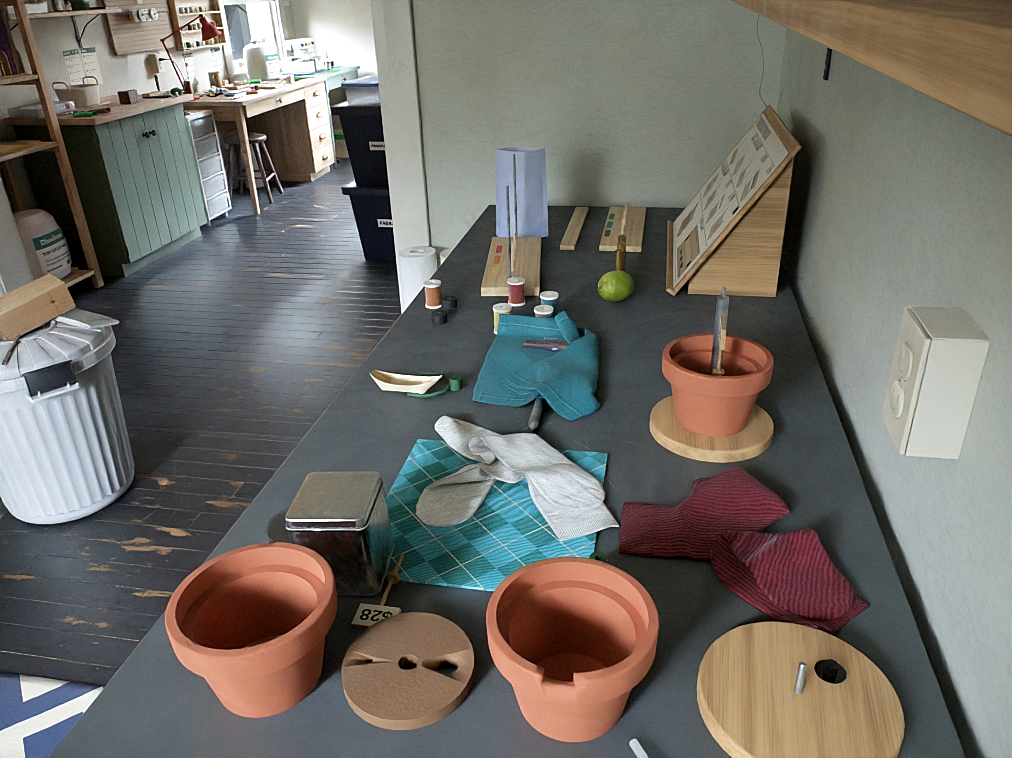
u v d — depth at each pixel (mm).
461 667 659
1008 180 617
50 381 2062
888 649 679
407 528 847
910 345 679
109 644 1869
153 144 4363
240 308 3807
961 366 646
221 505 2357
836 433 996
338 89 7151
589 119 2023
